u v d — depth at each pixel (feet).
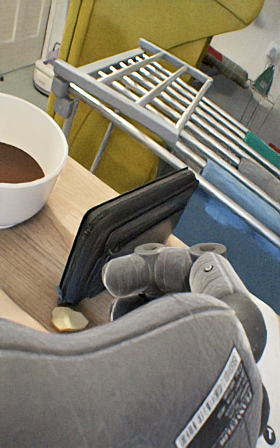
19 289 1.006
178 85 3.016
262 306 1.436
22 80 8.187
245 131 3.157
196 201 2.153
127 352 0.192
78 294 0.999
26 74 8.511
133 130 1.934
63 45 3.941
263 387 0.282
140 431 0.173
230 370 0.215
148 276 0.428
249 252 2.172
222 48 7.364
